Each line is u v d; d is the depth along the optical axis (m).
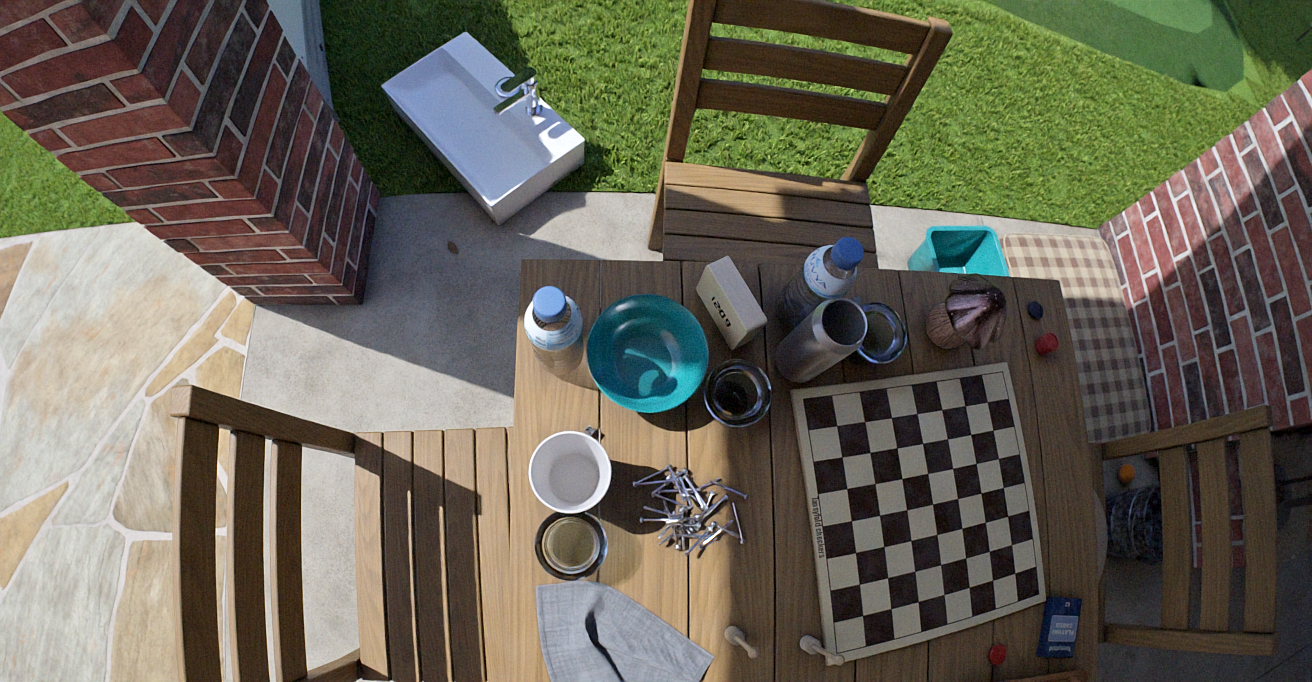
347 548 1.382
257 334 1.542
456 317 1.568
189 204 0.994
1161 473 0.877
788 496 0.725
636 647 0.660
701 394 0.762
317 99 1.206
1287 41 2.426
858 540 0.701
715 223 1.164
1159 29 2.094
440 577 0.958
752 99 1.044
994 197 1.734
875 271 0.820
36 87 0.597
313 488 1.423
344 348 1.536
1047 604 0.670
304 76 1.130
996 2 2.049
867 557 0.695
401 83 1.683
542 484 0.668
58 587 1.284
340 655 1.300
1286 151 0.867
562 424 0.747
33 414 1.440
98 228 1.642
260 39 0.933
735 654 0.666
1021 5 2.050
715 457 0.739
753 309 0.706
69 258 1.607
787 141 1.733
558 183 1.693
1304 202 0.832
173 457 1.429
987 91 1.862
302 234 1.196
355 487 0.998
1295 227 0.871
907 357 0.783
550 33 1.867
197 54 0.753
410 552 0.969
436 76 1.739
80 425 1.440
